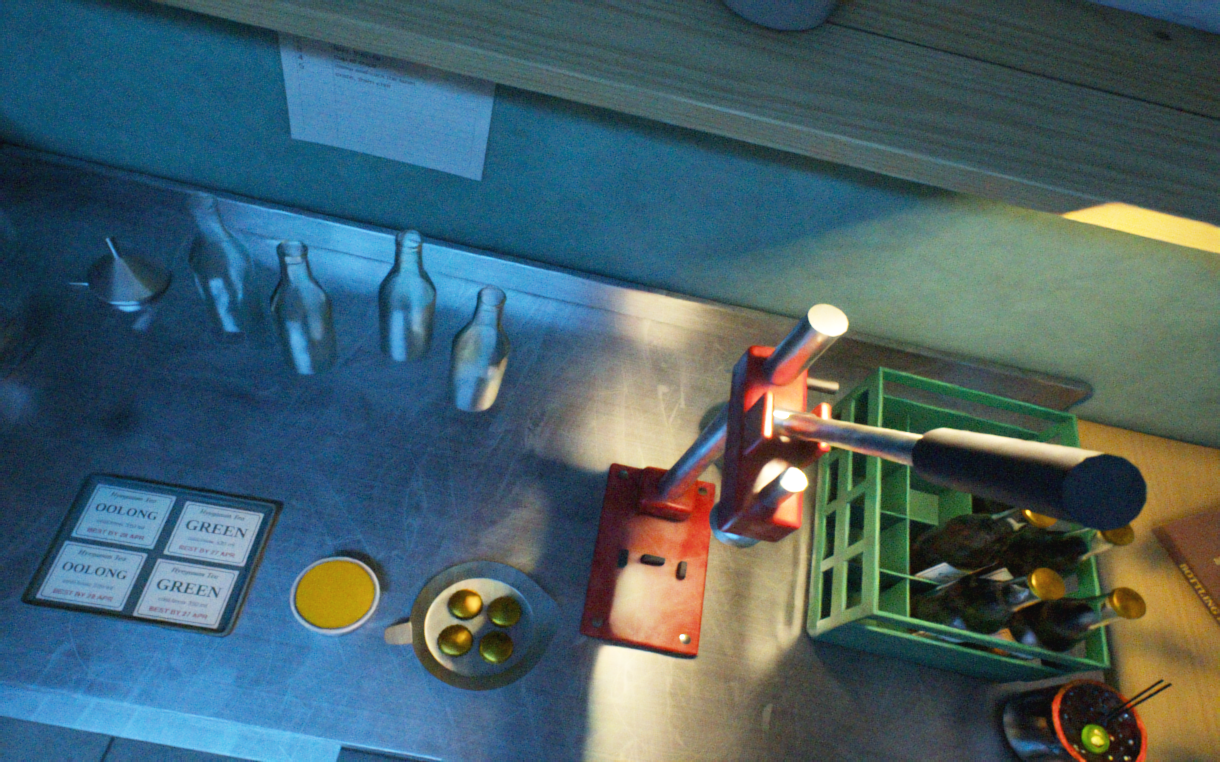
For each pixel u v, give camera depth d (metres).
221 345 0.953
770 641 0.876
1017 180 0.494
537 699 0.806
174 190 0.992
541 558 0.882
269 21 0.477
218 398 0.918
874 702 0.860
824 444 0.572
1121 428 1.163
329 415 0.929
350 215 1.008
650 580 0.875
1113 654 0.969
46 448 0.856
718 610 0.885
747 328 1.059
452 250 1.012
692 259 0.979
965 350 1.055
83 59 0.846
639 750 0.797
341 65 0.797
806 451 0.591
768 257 0.953
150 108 0.895
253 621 0.800
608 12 0.512
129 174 0.989
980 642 0.772
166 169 0.985
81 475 0.847
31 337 0.903
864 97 0.510
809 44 0.531
